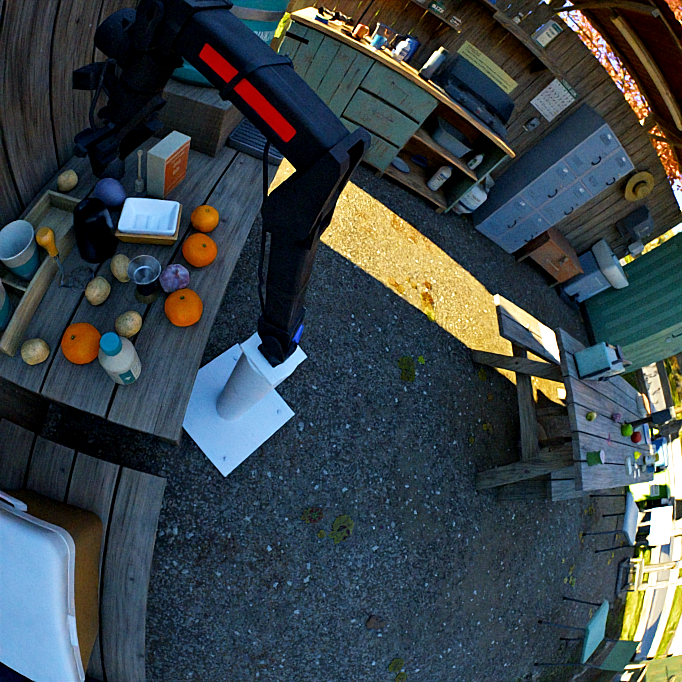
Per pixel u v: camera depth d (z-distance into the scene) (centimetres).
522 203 245.3
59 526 33.7
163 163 49.4
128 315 43.2
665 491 227.4
